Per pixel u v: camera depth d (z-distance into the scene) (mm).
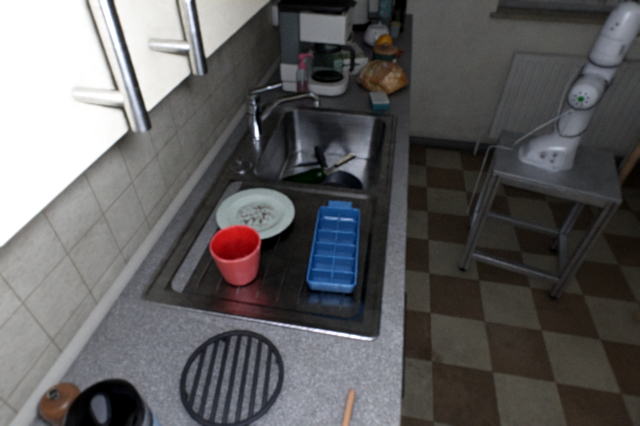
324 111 1486
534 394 1613
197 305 828
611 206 1583
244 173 1184
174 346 761
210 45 421
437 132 2955
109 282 836
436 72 2677
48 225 659
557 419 1540
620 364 1713
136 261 906
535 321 1872
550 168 1691
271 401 667
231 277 847
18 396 643
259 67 1611
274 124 1409
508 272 2096
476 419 1538
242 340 772
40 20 217
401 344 769
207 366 732
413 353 1743
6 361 613
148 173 927
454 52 2575
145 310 822
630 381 1657
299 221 1037
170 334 781
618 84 2431
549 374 1677
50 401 519
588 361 1723
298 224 1028
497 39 2481
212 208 1063
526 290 2008
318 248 951
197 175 1158
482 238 2286
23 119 214
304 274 900
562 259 1981
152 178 947
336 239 946
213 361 720
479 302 1950
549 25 2382
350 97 1583
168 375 718
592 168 1709
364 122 1477
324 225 1014
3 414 619
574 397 1605
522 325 1855
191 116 1098
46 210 651
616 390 1628
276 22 1703
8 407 627
